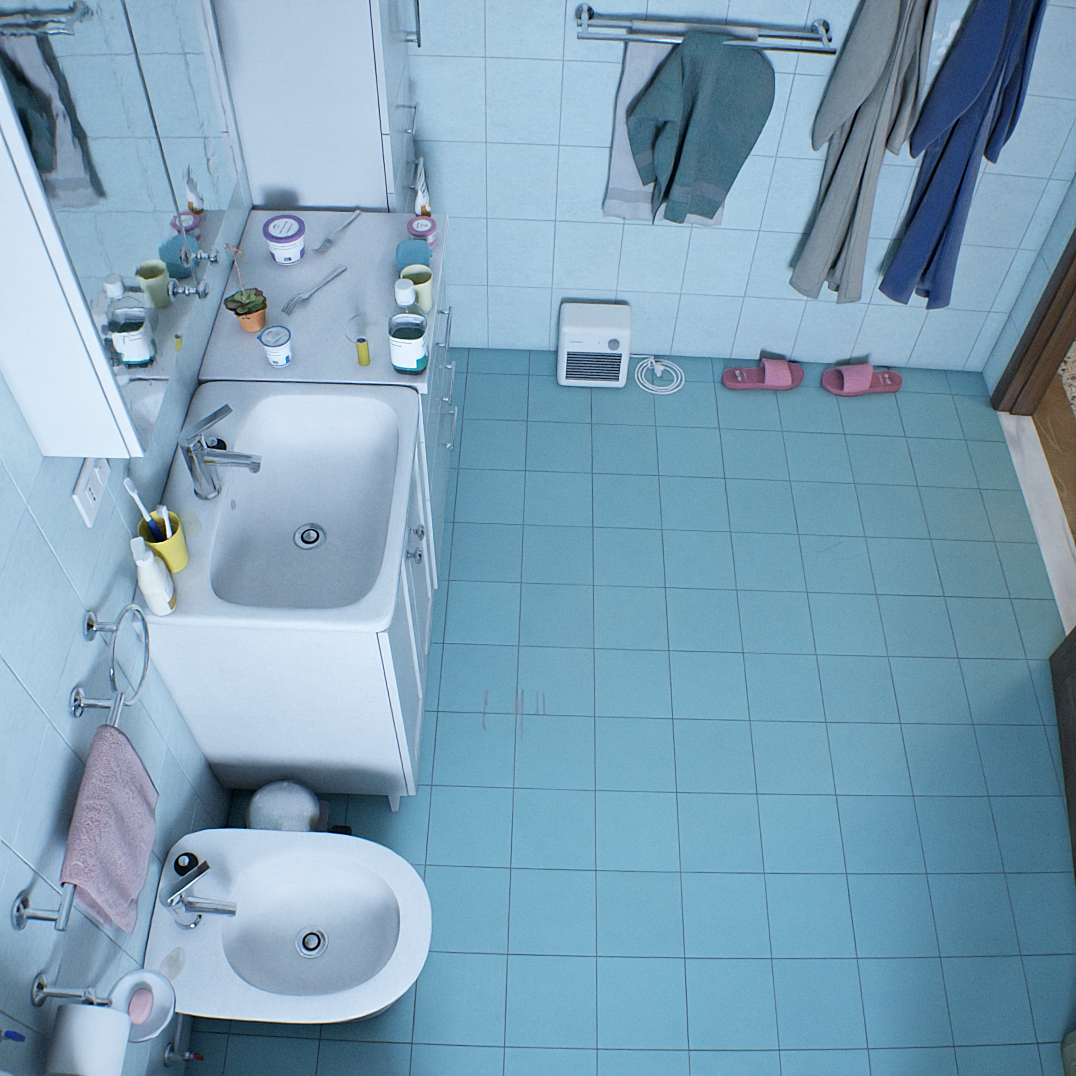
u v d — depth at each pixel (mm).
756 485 3111
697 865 2432
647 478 3111
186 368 2052
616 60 2584
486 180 2887
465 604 2831
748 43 2409
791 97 2654
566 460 3140
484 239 3051
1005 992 2271
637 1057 2177
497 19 2500
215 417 1834
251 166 2383
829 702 2695
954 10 2437
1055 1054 2190
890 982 2282
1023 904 2392
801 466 3162
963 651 2799
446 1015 2214
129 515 1782
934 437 3255
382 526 2069
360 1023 2196
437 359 2495
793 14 2468
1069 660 2654
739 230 3007
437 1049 2172
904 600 2890
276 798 2229
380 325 2222
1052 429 3300
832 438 3234
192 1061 2130
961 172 2634
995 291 3157
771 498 3084
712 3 2454
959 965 2306
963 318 3251
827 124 2598
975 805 2538
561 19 2498
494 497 3048
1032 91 2603
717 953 2313
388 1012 2212
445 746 2586
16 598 1375
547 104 2690
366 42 2133
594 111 2705
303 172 2397
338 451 2175
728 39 2408
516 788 2531
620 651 2763
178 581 1826
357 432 2162
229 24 2096
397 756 2226
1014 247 3018
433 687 2681
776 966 2299
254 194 2446
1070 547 3021
